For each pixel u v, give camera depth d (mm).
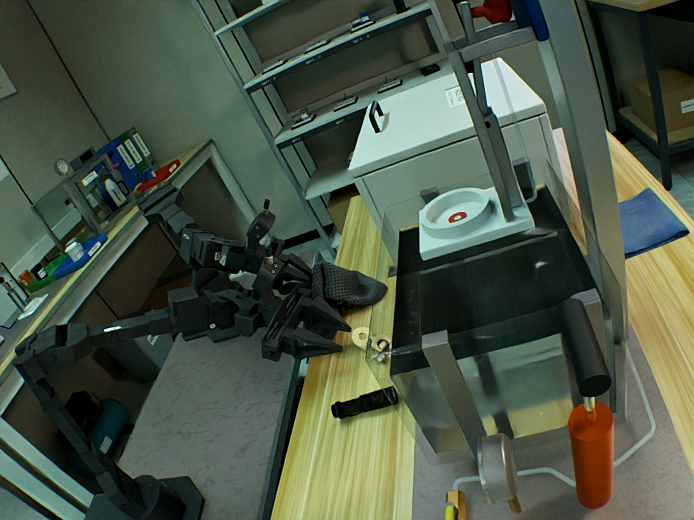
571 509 394
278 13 2242
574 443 330
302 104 2538
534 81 2283
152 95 2585
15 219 1986
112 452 1836
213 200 2982
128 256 2733
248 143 2717
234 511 743
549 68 390
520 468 462
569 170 910
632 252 635
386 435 592
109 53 2434
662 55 2042
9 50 2078
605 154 394
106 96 2607
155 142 2773
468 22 364
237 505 752
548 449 464
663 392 445
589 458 328
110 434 1767
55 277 1675
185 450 930
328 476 575
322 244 2945
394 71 2285
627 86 2192
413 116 856
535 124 675
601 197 420
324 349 709
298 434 660
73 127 2500
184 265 2680
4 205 1933
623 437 426
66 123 2448
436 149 727
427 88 988
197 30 2328
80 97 2595
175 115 2652
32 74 2225
